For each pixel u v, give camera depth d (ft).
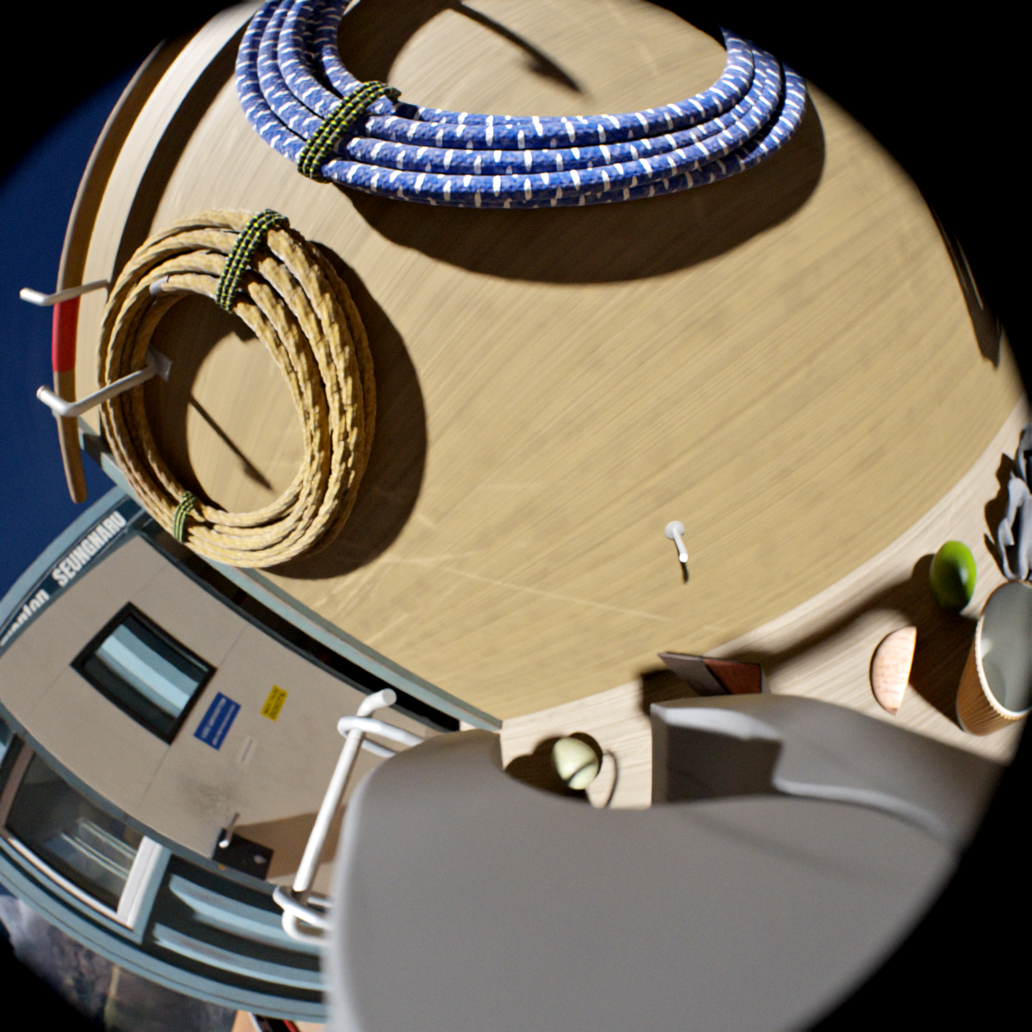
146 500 1.020
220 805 2.640
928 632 0.360
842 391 0.440
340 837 3.304
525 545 0.999
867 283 0.227
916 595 0.444
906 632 0.428
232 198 0.436
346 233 0.519
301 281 0.497
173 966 1.208
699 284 0.449
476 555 1.064
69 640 2.328
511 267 0.534
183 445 0.998
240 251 0.431
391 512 1.020
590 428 0.730
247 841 2.470
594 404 0.690
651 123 0.188
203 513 1.086
